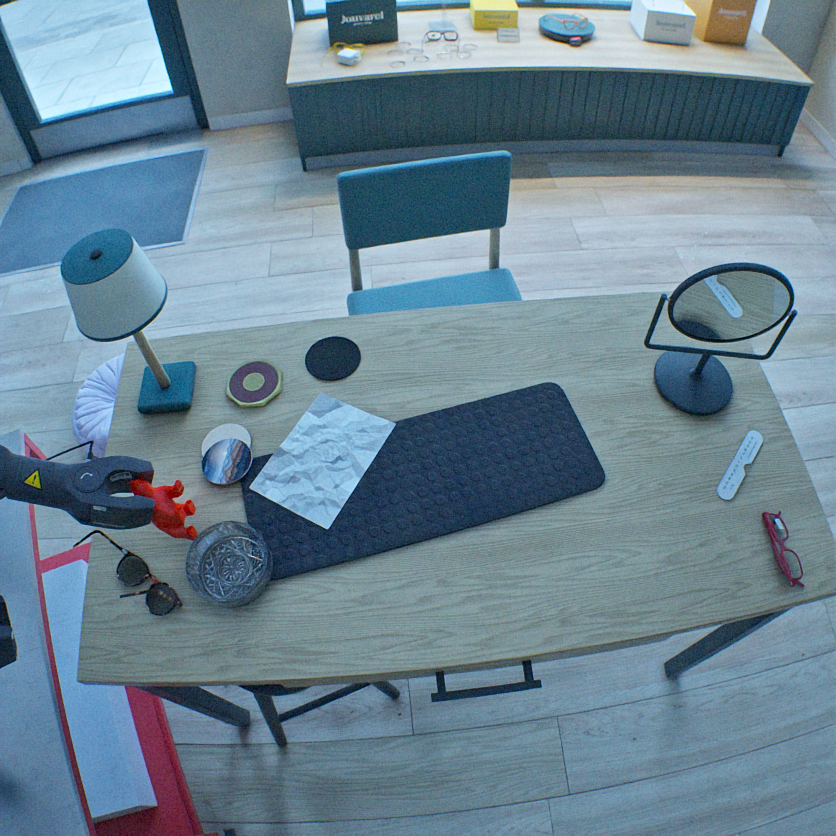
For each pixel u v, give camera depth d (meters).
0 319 2.273
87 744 1.111
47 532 1.738
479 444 1.001
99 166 2.860
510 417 1.027
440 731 1.418
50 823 0.709
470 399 1.055
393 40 2.466
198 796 1.324
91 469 0.805
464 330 1.141
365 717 1.442
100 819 1.068
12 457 0.769
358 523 0.931
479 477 0.968
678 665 1.377
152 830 1.095
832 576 0.842
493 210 1.457
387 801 1.322
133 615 0.856
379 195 1.359
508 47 2.412
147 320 0.864
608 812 1.278
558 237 2.384
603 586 0.864
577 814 1.282
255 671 0.811
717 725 1.373
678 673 1.429
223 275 2.327
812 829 1.181
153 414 1.060
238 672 0.810
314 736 1.416
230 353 1.130
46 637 0.896
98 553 0.912
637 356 1.096
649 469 0.967
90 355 2.132
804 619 1.506
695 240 2.372
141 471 0.846
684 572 0.867
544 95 2.442
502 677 1.488
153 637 0.837
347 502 0.951
